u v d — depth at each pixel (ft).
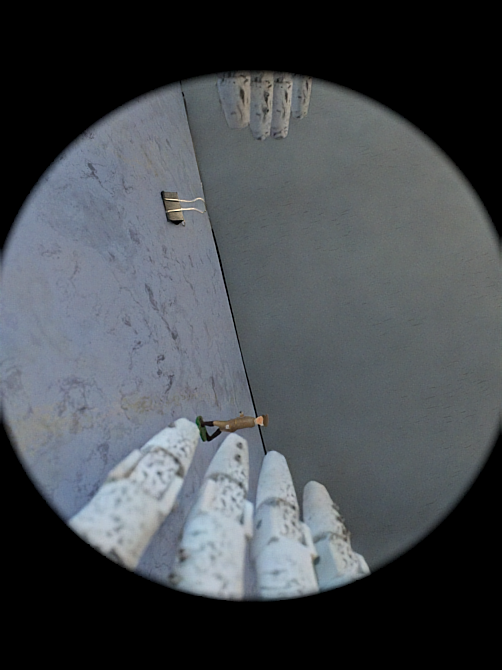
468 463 0.964
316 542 0.215
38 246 0.296
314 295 1.147
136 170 0.609
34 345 0.269
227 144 1.259
